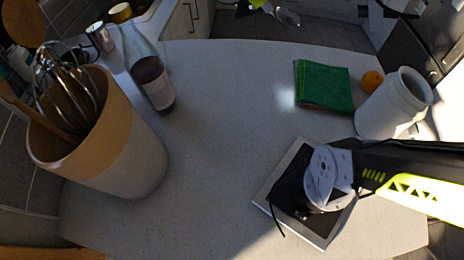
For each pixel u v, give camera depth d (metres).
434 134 0.963
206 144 0.420
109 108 0.192
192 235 0.335
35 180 0.276
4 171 0.199
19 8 0.116
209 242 0.329
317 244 0.307
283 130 0.433
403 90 0.276
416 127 1.160
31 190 0.262
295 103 0.466
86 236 0.320
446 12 0.690
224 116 0.451
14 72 0.453
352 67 0.531
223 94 0.480
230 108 0.461
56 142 0.237
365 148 0.173
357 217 0.338
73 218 0.335
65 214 0.337
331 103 0.443
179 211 0.355
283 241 0.327
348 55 0.557
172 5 0.709
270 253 0.317
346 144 0.228
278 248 0.321
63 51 0.623
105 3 0.808
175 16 0.784
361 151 0.166
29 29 0.142
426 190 0.088
